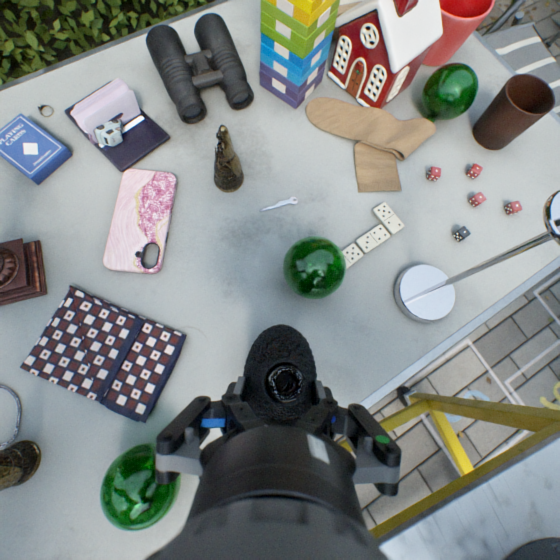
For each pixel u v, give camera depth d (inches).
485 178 21.06
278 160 20.50
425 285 18.26
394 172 20.66
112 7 33.52
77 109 17.90
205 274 18.32
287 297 18.25
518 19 38.61
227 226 19.15
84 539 14.82
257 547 3.08
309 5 15.47
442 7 22.40
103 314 17.00
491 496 17.51
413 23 17.73
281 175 20.24
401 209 20.11
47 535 14.78
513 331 47.20
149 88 21.34
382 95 20.32
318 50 18.89
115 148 19.78
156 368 16.57
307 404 10.94
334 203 19.95
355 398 17.07
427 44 18.71
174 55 19.69
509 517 17.30
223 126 15.83
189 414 8.40
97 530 14.94
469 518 17.18
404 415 35.56
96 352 16.41
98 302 17.14
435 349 17.96
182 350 17.19
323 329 17.91
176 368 16.94
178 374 16.87
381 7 16.54
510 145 21.85
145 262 18.30
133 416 15.87
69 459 15.60
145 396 16.20
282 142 20.86
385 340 17.95
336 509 4.52
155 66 20.50
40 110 20.37
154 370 16.54
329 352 17.60
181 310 17.73
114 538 14.89
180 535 3.63
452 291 18.26
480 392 44.68
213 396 16.69
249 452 5.45
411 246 19.50
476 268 13.93
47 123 20.24
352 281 18.72
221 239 18.92
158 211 18.66
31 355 16.48
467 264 19.41
